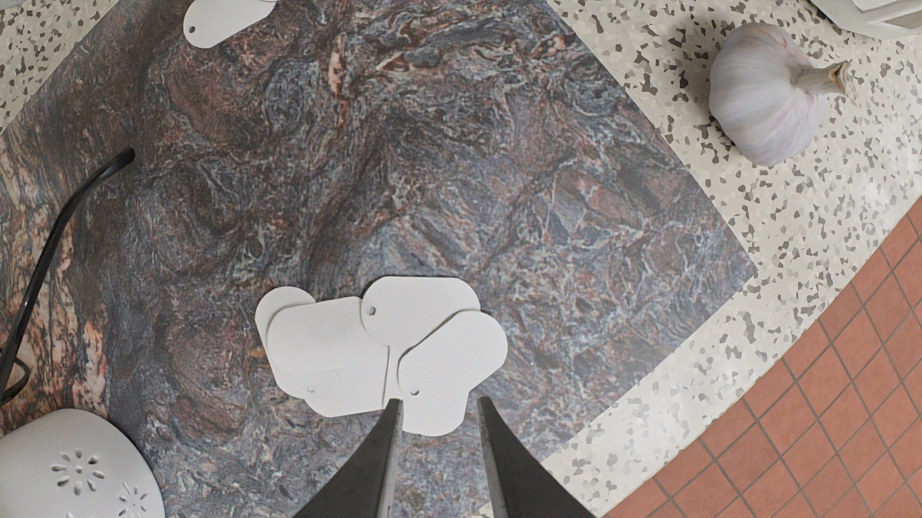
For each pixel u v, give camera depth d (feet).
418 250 0.682
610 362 0.689
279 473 0.697
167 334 0.688
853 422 3.707
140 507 0.627
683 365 0.692
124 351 0.689
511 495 0.331
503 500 0.327
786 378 3.684
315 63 0.670
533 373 0.690
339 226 0.680
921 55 0.667
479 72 0.670
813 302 0.688
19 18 0.665
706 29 0.669
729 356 0.691
